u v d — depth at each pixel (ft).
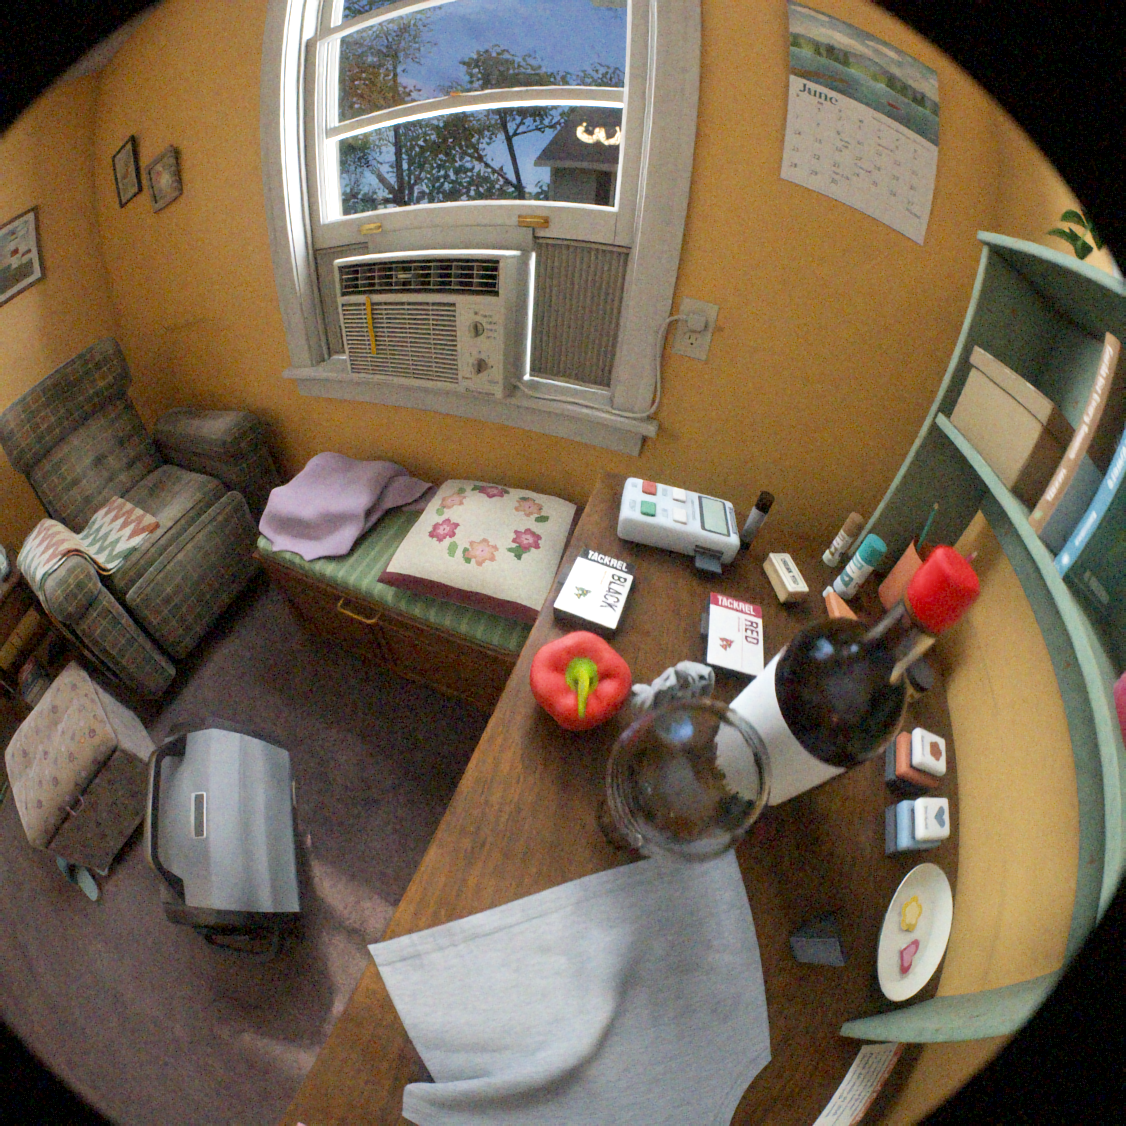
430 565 2.431
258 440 3.671
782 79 0.637
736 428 2.361
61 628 2.160
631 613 1.428
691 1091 0.385
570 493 3.285
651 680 1.253
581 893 0.829
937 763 0.800
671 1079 0.429
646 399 2.435
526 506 2.737
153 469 3.800
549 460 3.137
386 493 3.186
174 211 2.131
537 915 0.792
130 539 2.862
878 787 0.935
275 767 2.211
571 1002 0.615
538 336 2.664
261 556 3.088
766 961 0.642
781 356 1.905
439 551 2.450
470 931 0.758
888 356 1.535
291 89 1.240
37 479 2.359
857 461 2.079
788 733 0.703
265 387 3.629
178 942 1.836
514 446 3.163
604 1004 0.584
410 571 2.458
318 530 2.990
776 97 0.759
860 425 1.918
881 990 0.438
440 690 3.501
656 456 2.758
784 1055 0.399
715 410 2.342
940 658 1.324
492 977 0.677
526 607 2.339
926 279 1.070
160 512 3.434
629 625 1.394
